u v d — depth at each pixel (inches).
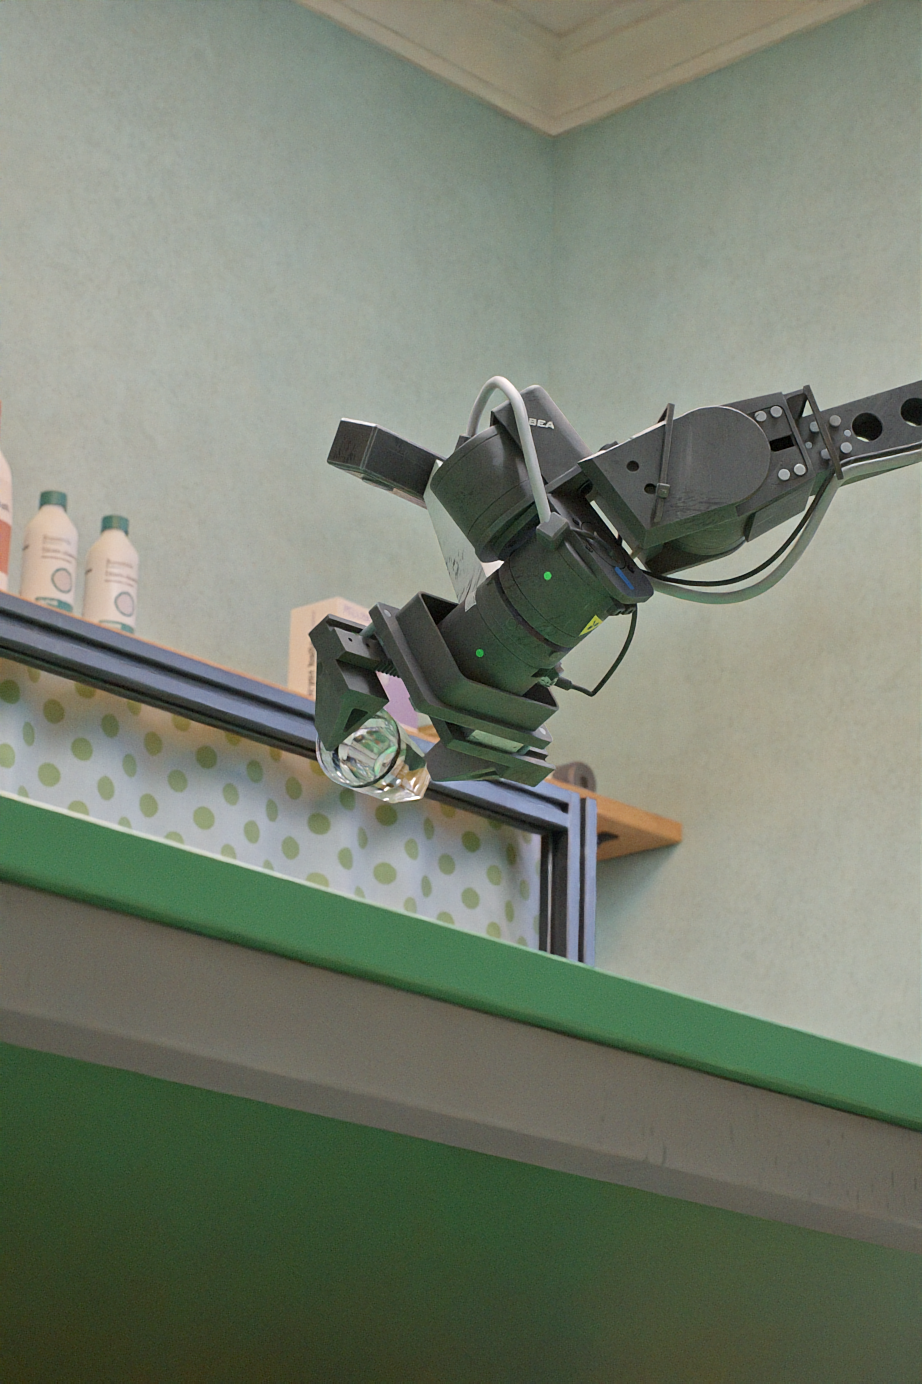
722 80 178.26
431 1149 56.21
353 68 175.62
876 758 158.73
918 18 169.19
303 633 154.78
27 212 156.42
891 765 157.97
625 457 65.72
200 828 114.62
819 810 160.42
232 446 163.05
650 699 170.32
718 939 162.89
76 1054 42.64
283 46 171.97
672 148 179.68
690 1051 49.00
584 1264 67.17
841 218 169.43
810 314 169.25
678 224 177.83
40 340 155.30
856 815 158.71
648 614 171.97
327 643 66.48
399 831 121.60
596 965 168.25
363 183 174.26
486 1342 78.32
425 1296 71.80
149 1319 76.22
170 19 166.26
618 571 65.83
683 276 176.54
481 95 182.19
